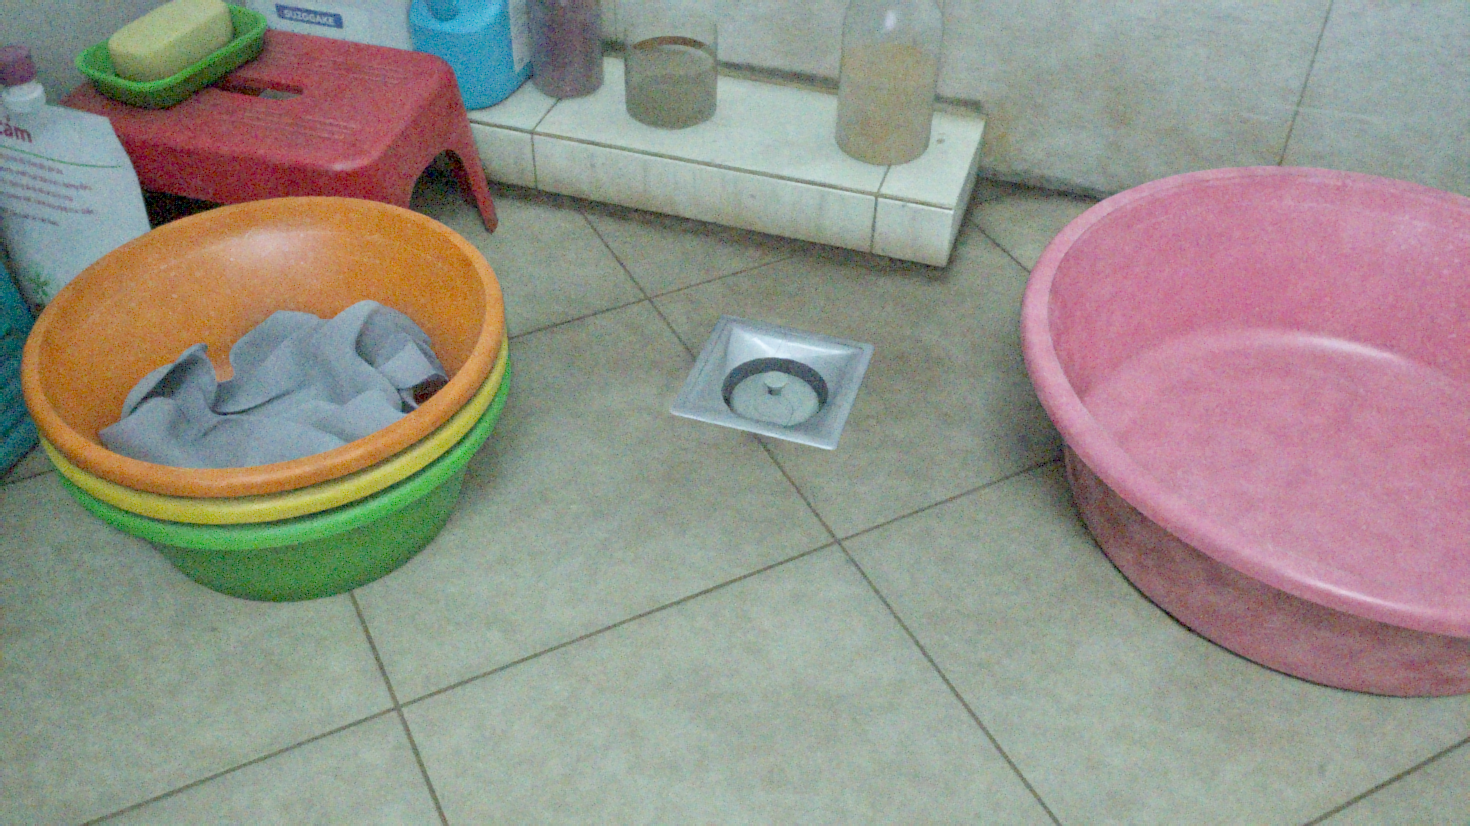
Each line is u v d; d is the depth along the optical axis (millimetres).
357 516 793
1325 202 1039
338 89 1070
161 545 842
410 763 791
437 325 950
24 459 975
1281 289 1070
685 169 1181
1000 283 1151
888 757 799
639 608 880
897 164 1173
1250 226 1048
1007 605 887
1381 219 1032
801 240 1193
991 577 904
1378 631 766
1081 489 905
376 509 798
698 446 995
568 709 821
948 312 1120
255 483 752
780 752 800
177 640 855
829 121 1227
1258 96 1149
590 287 1138
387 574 896
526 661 847
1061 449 998
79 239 961
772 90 1268
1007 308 1125
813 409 1059
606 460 983
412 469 800
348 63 1102
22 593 882
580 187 1228
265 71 1090
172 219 1205
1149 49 1153
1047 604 888
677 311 1116
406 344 931
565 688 832
